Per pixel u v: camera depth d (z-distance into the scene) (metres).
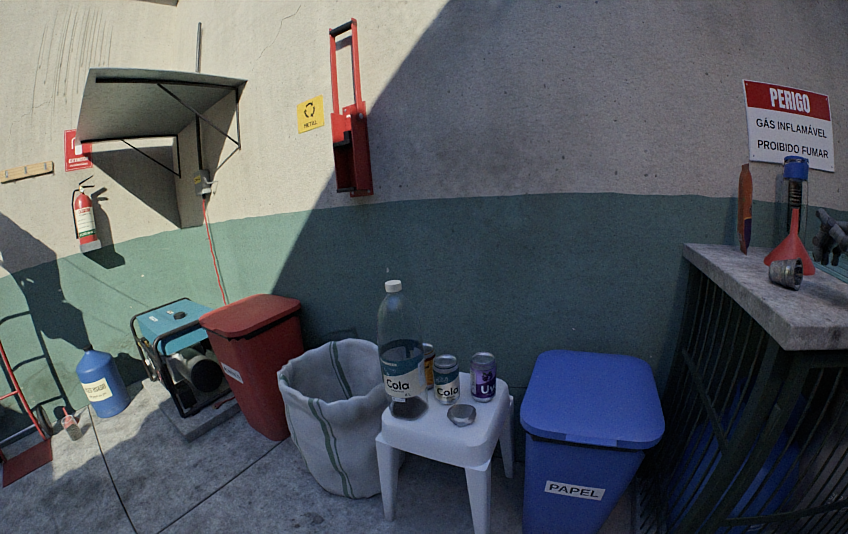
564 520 0.602
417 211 0.954
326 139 1.050
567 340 0.832
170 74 0.876
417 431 0.675
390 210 0.999
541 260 0.815
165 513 0.701
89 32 0.937
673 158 0.586
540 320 0.857
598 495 0.532
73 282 1.188
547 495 0.599
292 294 1.363
